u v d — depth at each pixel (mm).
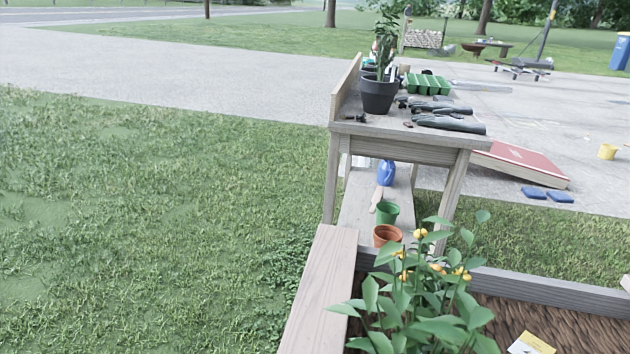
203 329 1485
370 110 1385
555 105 5792
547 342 984
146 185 2538
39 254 1826
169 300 1603
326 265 1032
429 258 1157
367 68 1593
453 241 2156
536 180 2939
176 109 4123
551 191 2828
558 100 6164
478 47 10418
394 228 1726
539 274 1954
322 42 12068
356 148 1354
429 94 1759
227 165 2925
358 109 1443
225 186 2597
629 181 3196
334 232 1182
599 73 9685
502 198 2733
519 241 2228
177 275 1758
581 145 4026
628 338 1016
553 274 1963
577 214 2584
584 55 14172
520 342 974
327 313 873
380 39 1290
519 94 6404
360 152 1358
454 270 926
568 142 4092
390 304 628
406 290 738
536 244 2208
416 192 2682
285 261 1889
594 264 2044
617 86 7969
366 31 18222
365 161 2807
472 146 1213
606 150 3630
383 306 624
